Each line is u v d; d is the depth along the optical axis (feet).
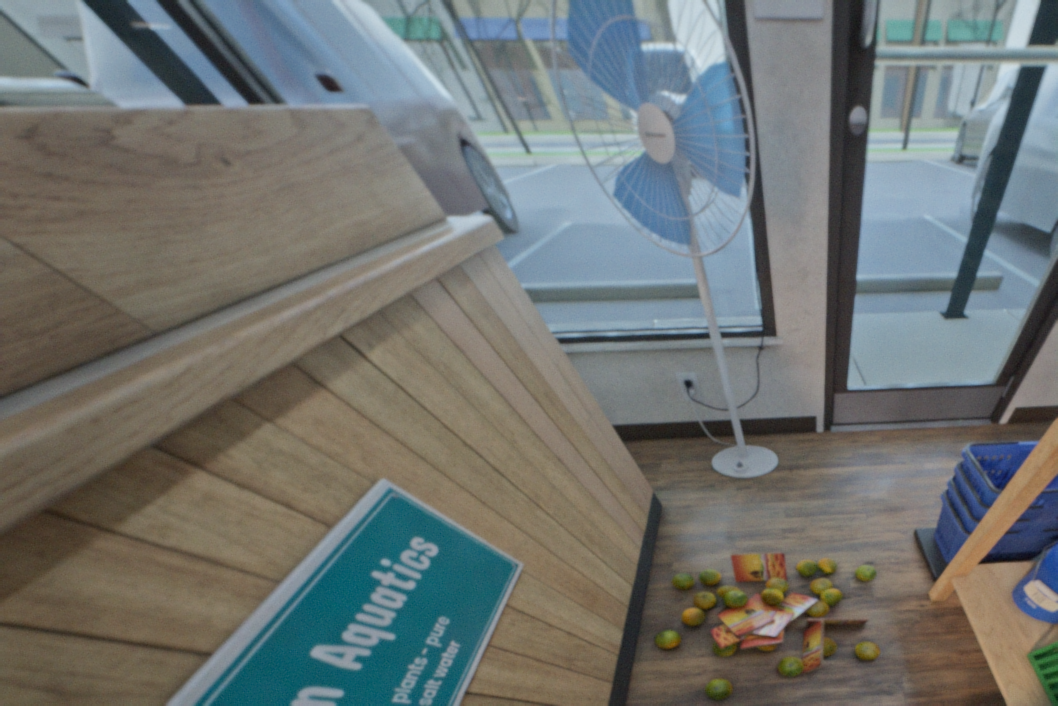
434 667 1.590
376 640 1.386
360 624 1.342
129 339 1.032
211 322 1.149
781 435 5.895
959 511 3.492
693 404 5.306
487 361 2.138
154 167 1.113
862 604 3.911
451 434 1.845
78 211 0.978
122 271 1.034
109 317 1.004
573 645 2.604
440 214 2.117
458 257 1.925
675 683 3.386
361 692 1.320
